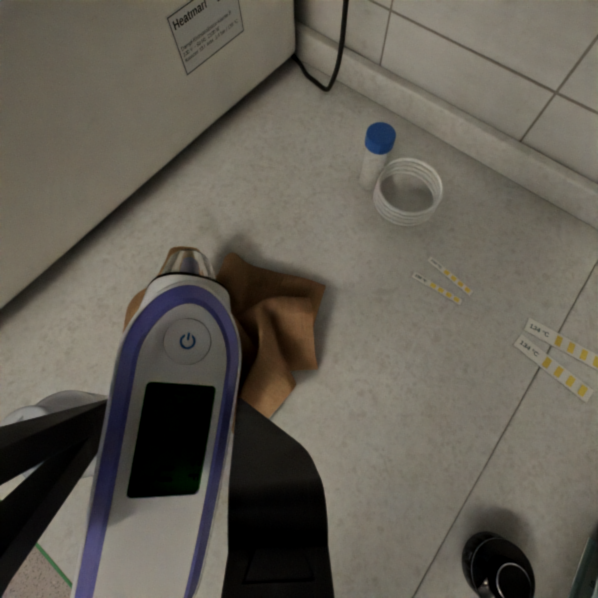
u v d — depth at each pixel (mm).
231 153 440
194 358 123
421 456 323
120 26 282
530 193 422
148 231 401
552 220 410
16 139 270
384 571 293
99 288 377
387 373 348
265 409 301
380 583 290
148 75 324
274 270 385
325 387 344
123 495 113
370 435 329
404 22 383
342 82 478
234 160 436
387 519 306
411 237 400
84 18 260
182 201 415
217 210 411
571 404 339
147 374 115
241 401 134
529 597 266
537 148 394
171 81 347
